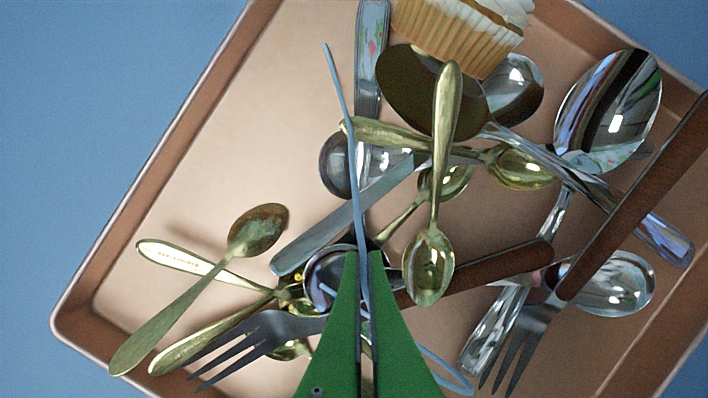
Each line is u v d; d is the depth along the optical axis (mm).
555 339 292
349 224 260
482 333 278
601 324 292
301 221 286
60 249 287
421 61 267
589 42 266
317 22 277
